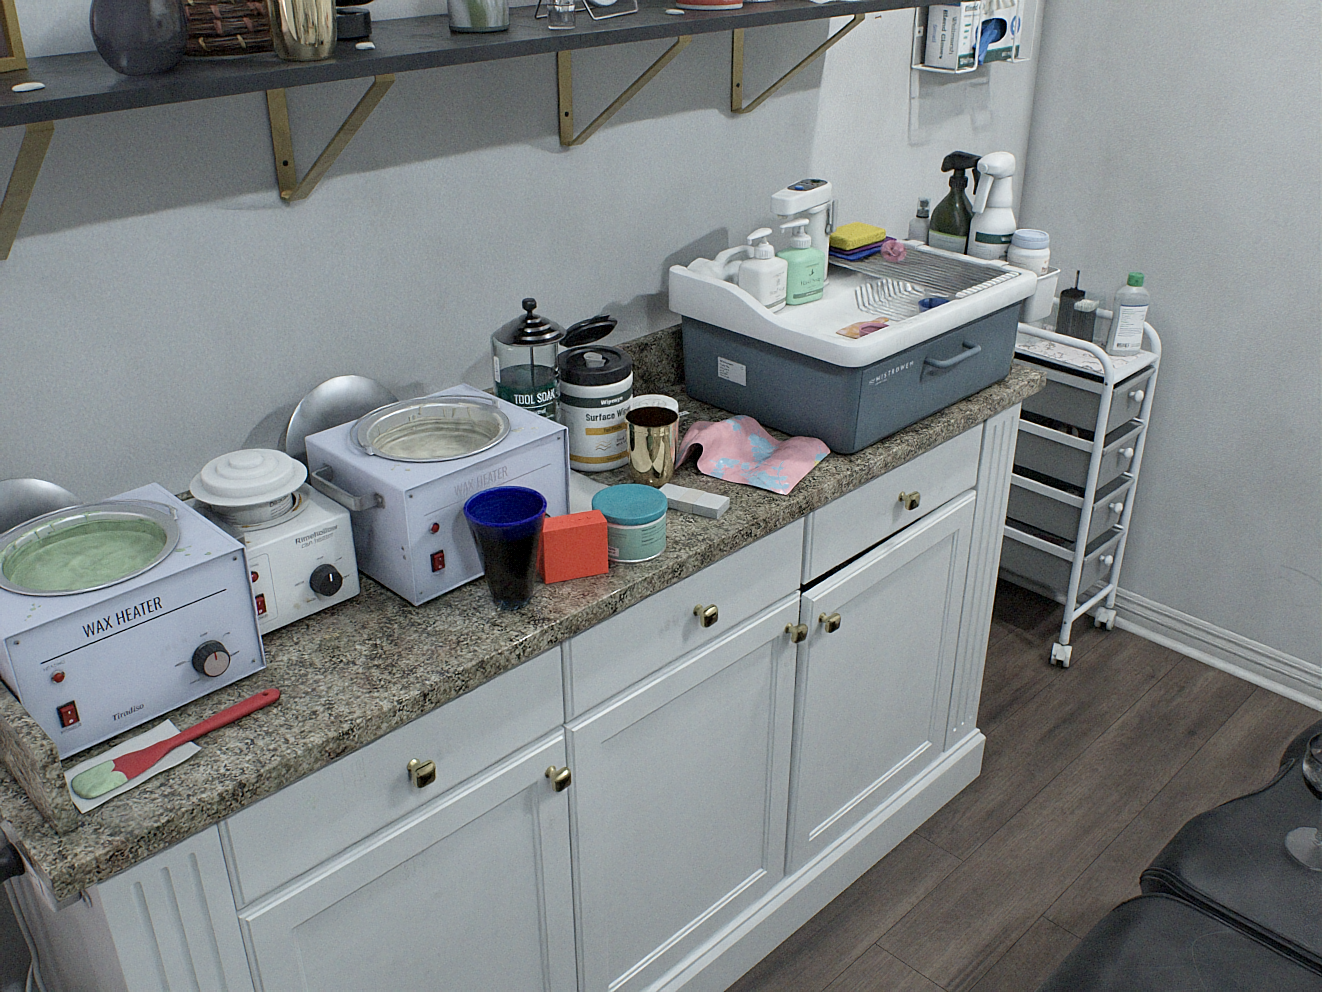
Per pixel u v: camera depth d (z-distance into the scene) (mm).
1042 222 2969
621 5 1794
